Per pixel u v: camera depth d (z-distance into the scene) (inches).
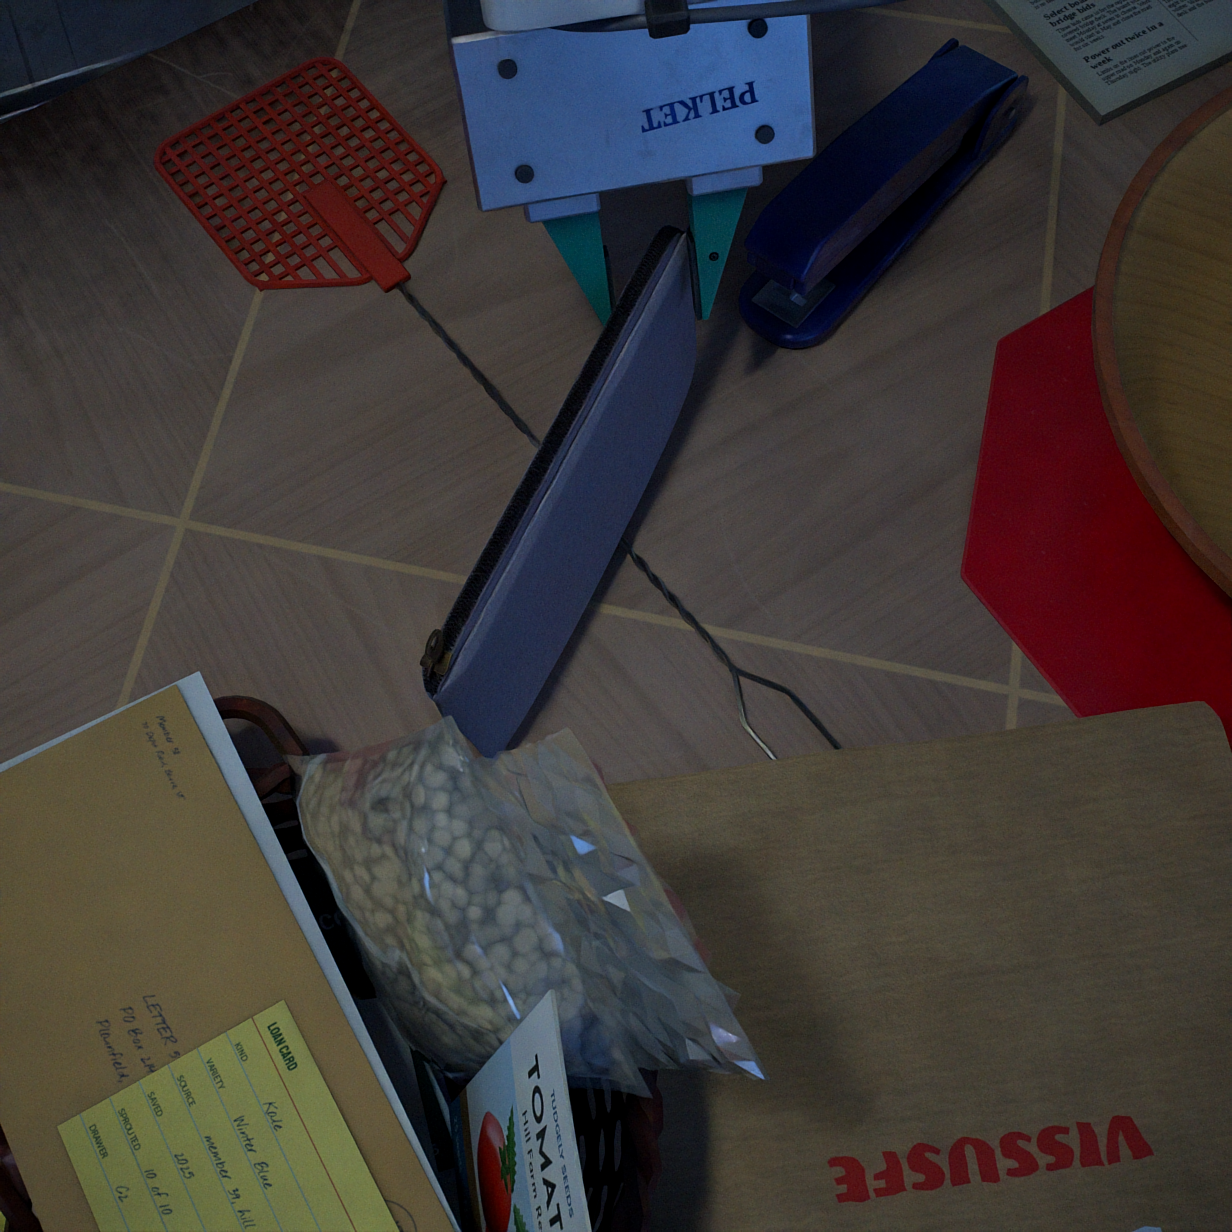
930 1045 23.71
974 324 29.24
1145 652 26.21
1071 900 24.55
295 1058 20.93
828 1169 23.02
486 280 30.13
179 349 29.74
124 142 31.97
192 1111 20.66
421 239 30.61
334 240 30.55
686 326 26.88
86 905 21.99
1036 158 30.83
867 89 31.75
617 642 26.80
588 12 19.54
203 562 27.78
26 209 31.33
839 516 27.65
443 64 32.51
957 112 28.96
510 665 24.37
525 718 26.28
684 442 28.42
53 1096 20.85
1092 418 28.17
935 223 30.26
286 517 28.10
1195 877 24.55
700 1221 22.79
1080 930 24.35
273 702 26.59
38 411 29.28
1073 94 31.36
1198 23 31.68
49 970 21.60
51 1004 21.39
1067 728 25.69
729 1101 23.49
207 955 21.62
